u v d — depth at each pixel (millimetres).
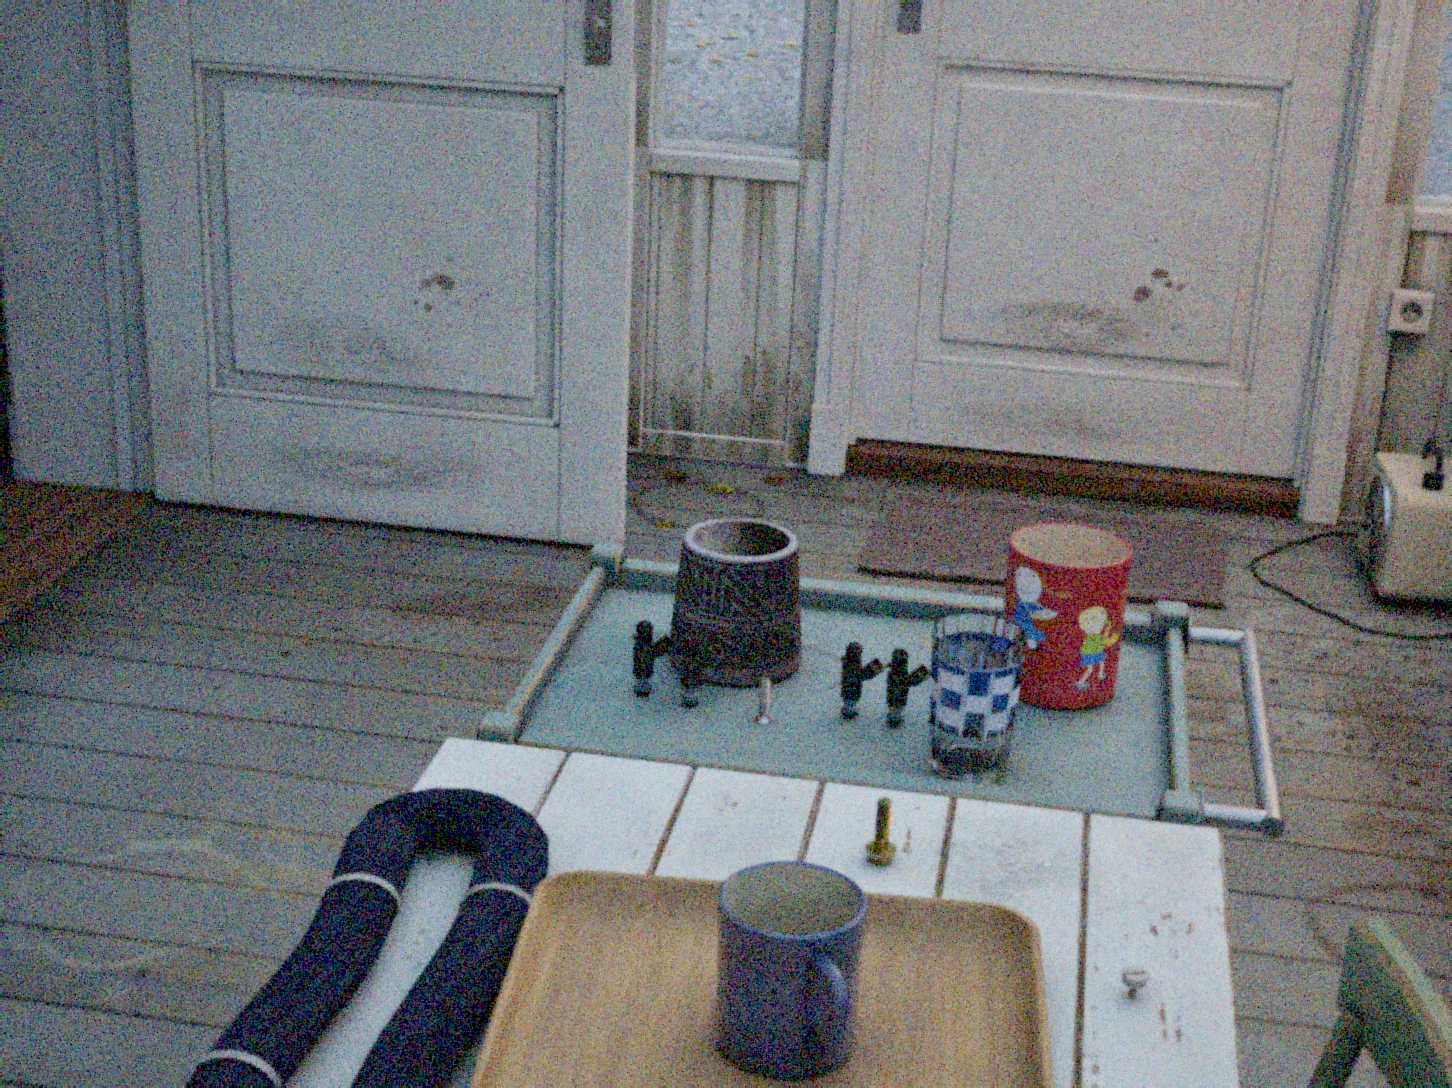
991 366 4089
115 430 3860
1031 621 1664
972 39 3876
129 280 3749
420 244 3580
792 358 4094
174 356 3728
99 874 2655
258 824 2787
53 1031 2345
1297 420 4020
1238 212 3907
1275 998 2505
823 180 3961
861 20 3825
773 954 1107
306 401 3716
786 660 1707
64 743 2976
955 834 1408
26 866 2666
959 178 3974
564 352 3598
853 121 3892
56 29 3608
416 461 3719
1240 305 3975
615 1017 1187
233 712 3087
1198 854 1396
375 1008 1196
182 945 2514
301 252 3623
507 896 1249
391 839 1302
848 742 1615
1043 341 4056
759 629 1683
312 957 1178
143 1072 2283
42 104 3661
